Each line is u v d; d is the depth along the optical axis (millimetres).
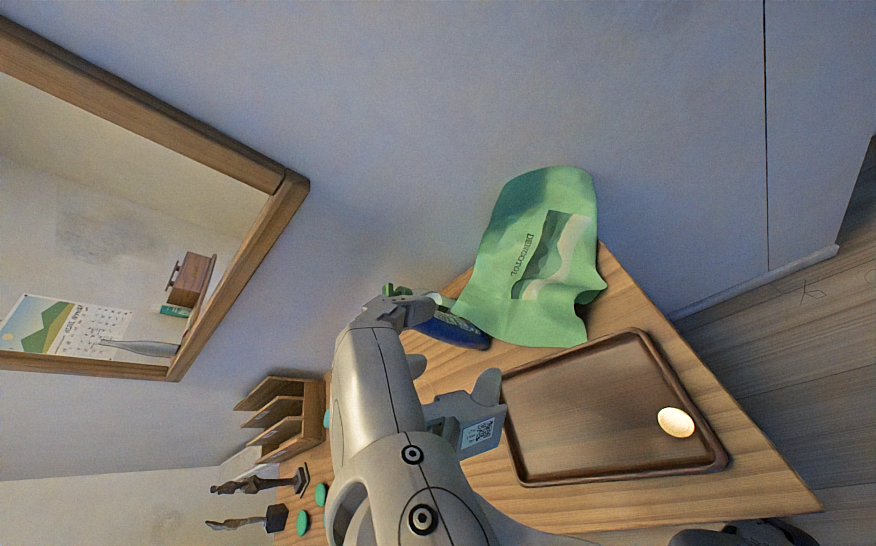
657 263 624
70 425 787
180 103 260
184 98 258
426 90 285
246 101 267
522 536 90
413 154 335
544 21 257
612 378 312
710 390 261
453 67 273
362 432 122
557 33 266
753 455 233
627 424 291
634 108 336
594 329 344
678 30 280
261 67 250
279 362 697
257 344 614
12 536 1048
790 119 385
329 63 255
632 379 299
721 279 742
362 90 276
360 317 191
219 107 268
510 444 355
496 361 424
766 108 365
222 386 752
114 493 1253
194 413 870
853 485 609
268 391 741
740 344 784
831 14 292
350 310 571
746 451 236
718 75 322
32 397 633
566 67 290
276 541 711
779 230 601
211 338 567
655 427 276
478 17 247
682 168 421
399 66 266
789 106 369
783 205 534
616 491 287
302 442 656
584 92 312
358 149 320
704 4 267
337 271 473
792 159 444
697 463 246
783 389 711
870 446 609
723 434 248
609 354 320
